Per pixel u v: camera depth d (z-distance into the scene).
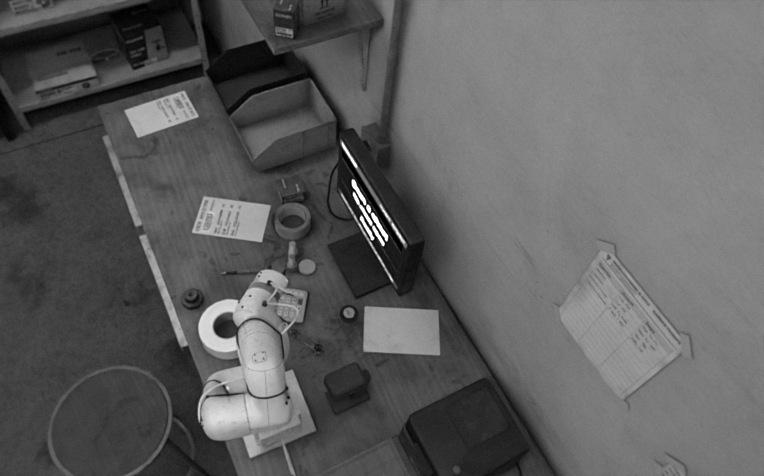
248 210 1.999
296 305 1.815
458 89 1.397
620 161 1.017
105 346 2.656
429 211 1.775
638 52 0.906
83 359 2.619
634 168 0.995
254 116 2.176
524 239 1.368
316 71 2.237
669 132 0.907
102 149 3.228
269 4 1.602
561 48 1.049
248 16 2.823
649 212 0.999
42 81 3.159
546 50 1.085
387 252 1.676
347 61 1.936
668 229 0.975
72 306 2.745
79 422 1.840
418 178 1.764
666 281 1.019
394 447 1.628
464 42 1.308
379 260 1.766
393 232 1.579
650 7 0.860
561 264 1.274
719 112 0.821
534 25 1.090
